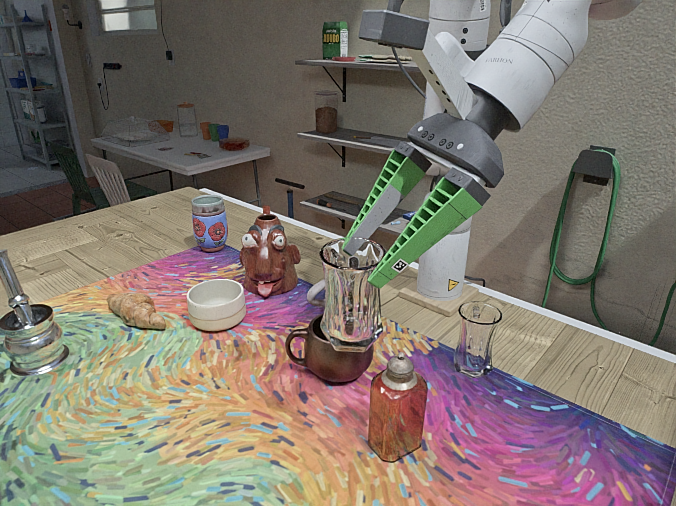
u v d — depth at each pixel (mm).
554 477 562
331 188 2954
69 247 1174
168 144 3067
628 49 1718
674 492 539
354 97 2614
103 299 942
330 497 540
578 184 1998
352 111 2654
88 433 622
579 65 1845
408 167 479
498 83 405
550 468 575
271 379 728
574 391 703
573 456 591
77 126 4781
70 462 577
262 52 2958
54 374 730
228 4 3014
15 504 520
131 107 4253
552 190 2079
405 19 356
